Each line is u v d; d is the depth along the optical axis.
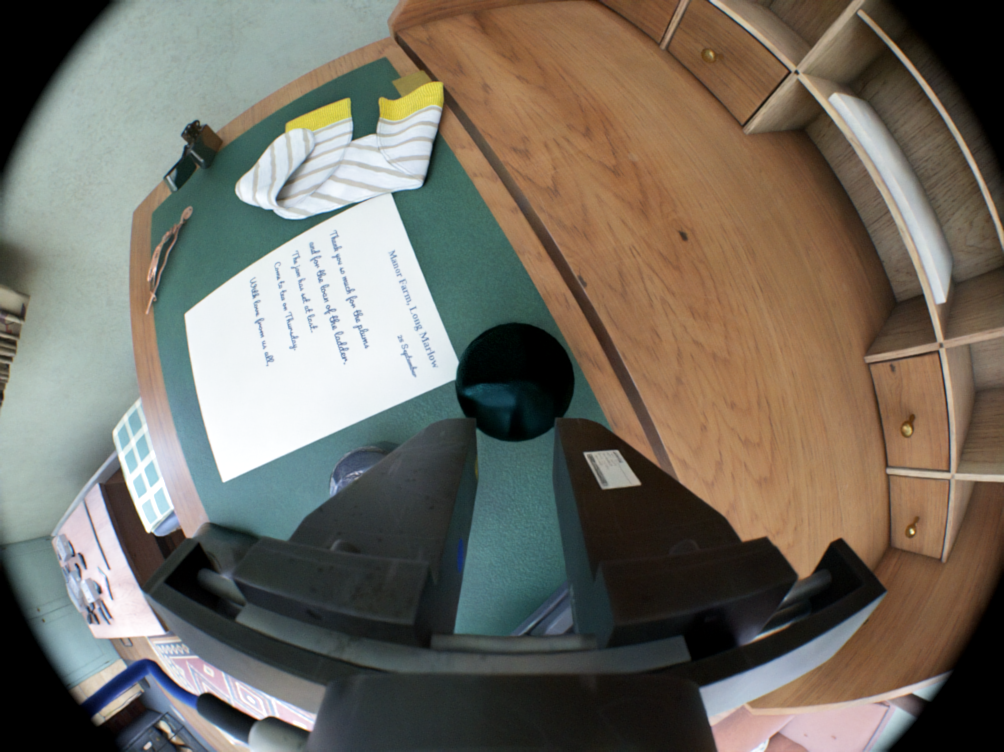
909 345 0.172
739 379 0.225
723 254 0.235
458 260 0.224
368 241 0.224
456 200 0.229
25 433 0.249
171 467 0.202
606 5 0.276
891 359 0.200
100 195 0.200
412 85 0.241
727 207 0.241
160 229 0.222
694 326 0.227
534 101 0.243
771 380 0.226
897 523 0.203
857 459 0.224
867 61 0.100
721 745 0.327
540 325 0.222
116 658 0.605
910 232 0.132
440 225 0.227
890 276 0.250
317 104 0.238
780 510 0.216
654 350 0.224
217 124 0.282
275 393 0.212
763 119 0.227
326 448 0.210
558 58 0.253
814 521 0.216
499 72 0.247
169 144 0.245
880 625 0.137
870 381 0.234
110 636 0.348
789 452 0.221
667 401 0.220
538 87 0.246
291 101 0.239
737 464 0.218
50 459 0.405
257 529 0.201
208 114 0.256
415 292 0.221
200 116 0.249
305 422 0.210
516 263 0.225
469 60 0.248
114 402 0.581
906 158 0.138
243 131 0.235
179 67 0.159
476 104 0.240
